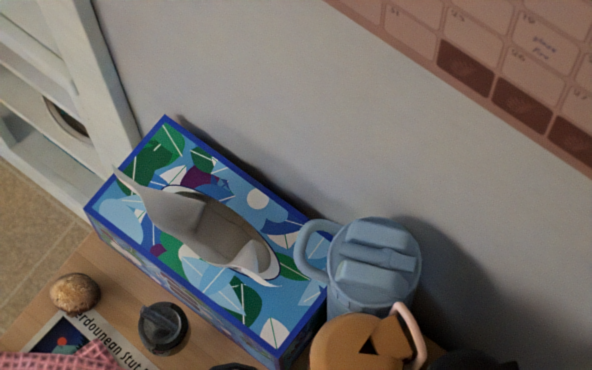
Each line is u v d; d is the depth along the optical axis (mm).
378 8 643
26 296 2032
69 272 1145
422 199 859
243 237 1100
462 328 1057
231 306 1038
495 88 627
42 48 1225
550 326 896
